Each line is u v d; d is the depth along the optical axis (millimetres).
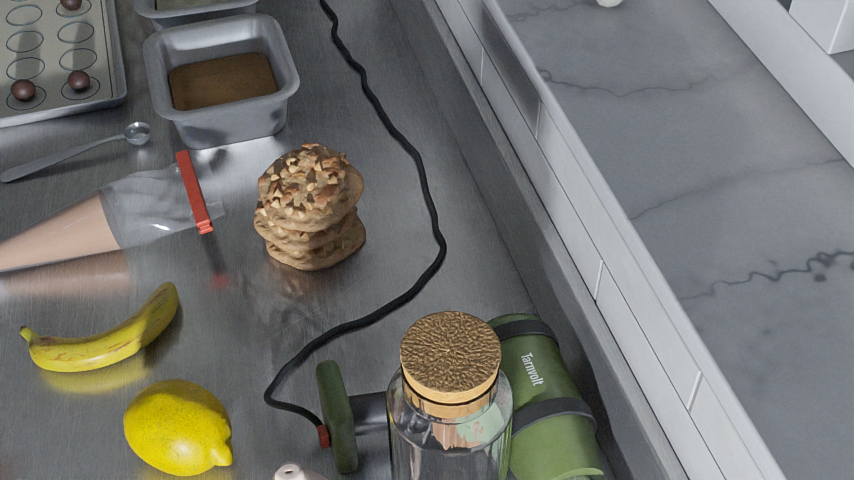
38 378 900
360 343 923
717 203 735
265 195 980
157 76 1097
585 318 815
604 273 792
